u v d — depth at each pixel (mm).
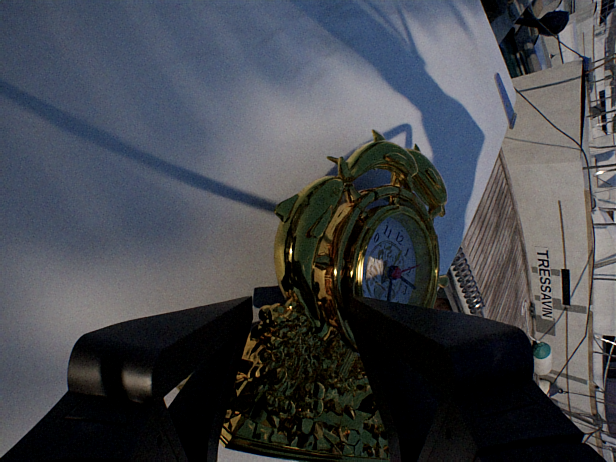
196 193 126
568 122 2668
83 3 92
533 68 5995
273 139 149
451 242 255
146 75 110
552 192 2514
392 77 209
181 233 122
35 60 84
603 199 2842
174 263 120
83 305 96
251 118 141
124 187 107
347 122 179
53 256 90
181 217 122
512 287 2050
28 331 83
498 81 372
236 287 136
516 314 2173
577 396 3809
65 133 91
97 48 96
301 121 159
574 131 2495
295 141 157
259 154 144
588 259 2578
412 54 229
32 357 84
